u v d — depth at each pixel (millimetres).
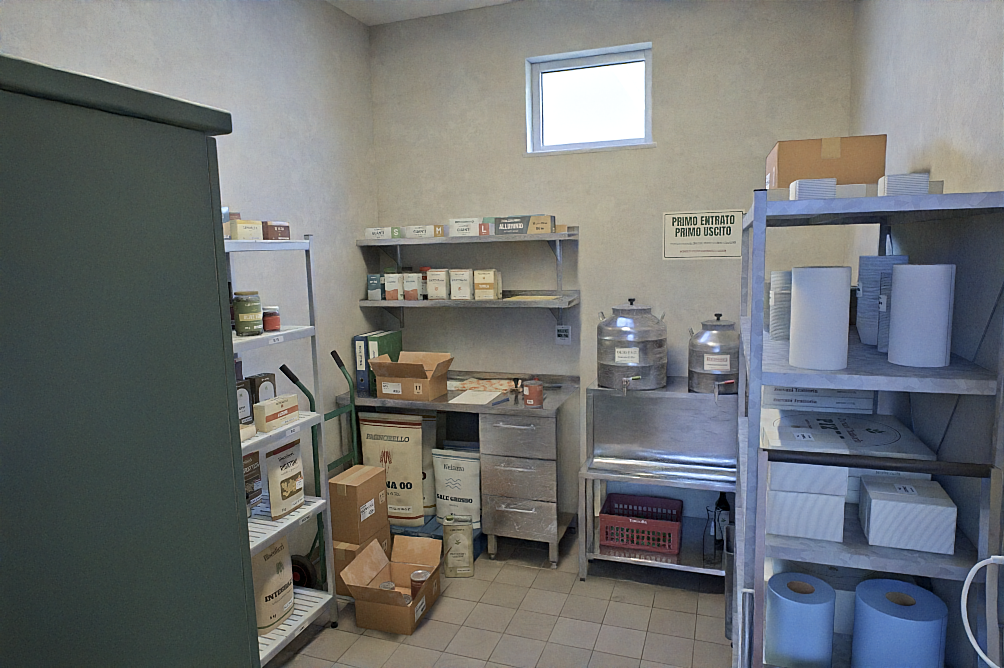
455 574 3270
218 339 819
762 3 3131
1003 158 1324
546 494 3250
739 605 1864
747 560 1434
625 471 3094
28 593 597
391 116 3889
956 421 1567
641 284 3516
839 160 1886
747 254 2417
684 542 3264
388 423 3592
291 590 2674
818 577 1765
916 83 1961
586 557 3203
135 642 709
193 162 775
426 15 3713
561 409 3284
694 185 3353
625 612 2922
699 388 3088
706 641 2691
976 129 1473
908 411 1984
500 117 3659
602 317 3614
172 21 2503
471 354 3921
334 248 3579
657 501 3427
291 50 3190
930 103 1820
